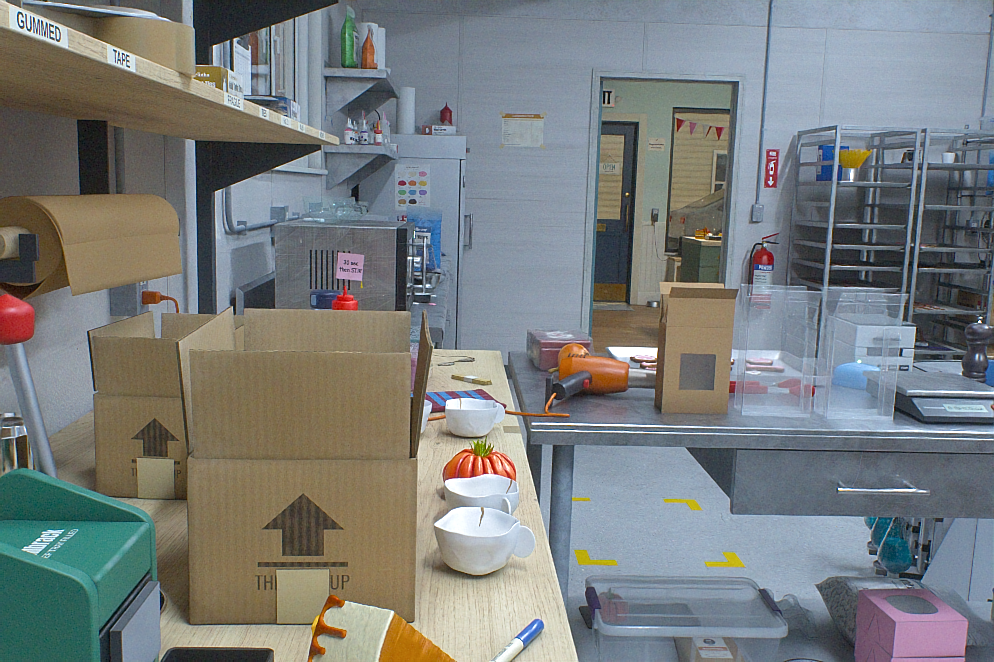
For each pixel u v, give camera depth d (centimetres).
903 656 187.9
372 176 574.7
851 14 626.4
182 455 120.6
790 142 638.0
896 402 186.2
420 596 95.3
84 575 59.5
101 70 82.2
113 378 119.1
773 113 634.6
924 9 627.6
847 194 644.8
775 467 172.2
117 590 63.4
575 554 343.3
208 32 220.5
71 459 137.8
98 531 67.8
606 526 373.1
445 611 92.1
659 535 365.1
